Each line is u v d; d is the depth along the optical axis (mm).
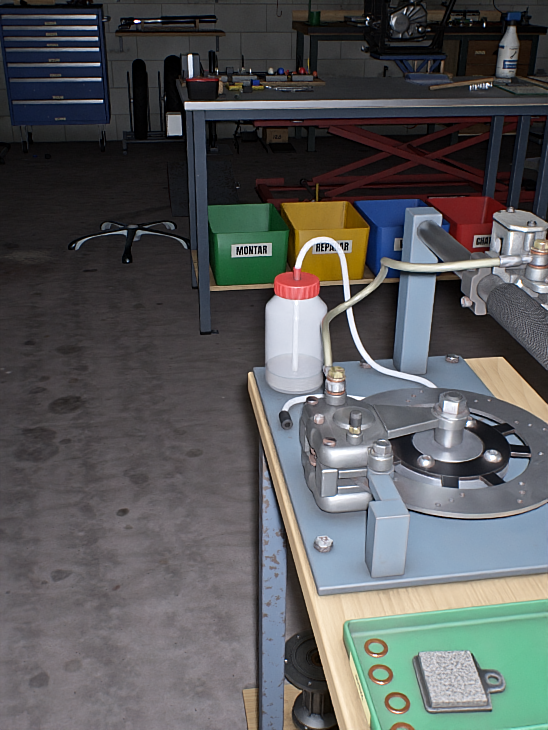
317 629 563
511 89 2995
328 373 682
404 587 591
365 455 626
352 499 643
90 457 2319
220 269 3020
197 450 2357
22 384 2716
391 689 503
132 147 6244
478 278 661
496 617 556
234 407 2589
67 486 2189
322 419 653
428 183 5169
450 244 736
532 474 644
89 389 2689
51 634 1706
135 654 1659
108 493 2162
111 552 1945
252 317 3252
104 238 4168
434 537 631
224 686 1587
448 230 3092
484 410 737
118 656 1653
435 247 757
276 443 753
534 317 575
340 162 5836
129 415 2536
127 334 3091
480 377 895
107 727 1499
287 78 3119
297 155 6037
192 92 2687
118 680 1598
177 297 3439
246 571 1889
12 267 3758
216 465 2288
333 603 576
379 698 496
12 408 2569
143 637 1701
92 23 5639
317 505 666
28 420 2503
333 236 3027
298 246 3029
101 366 2843
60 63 5696
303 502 670
